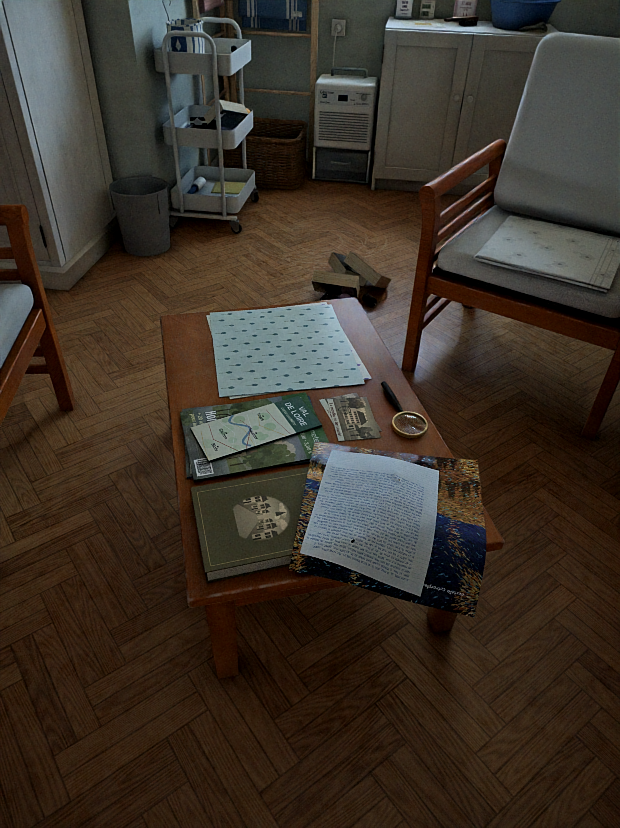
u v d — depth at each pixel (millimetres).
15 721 1113
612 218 1755
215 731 1108
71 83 2249
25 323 1525
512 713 1147
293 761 1072
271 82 3469
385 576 1006
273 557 983
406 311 2315
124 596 1322
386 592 1002
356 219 3010
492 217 1908
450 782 1053
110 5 2252
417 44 2866
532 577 1387
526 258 1635
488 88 2943
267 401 1334
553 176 1804
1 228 2263
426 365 2038
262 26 3278
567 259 1637
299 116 3561
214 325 1583
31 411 1799
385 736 1109
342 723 1125
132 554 1408
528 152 1821
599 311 1564
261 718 1128
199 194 2760
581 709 1157
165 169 2776
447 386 1949
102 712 1129
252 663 1211
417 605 1323
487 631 1279
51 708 1133
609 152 1714
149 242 2587
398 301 2375
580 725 1133
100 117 2486
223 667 1156
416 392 1920
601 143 1718
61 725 1109
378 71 3355
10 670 1187
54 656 1211
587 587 1370
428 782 1052
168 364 1447
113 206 2542
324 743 1097
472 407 1868
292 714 1135
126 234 2575
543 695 1176
